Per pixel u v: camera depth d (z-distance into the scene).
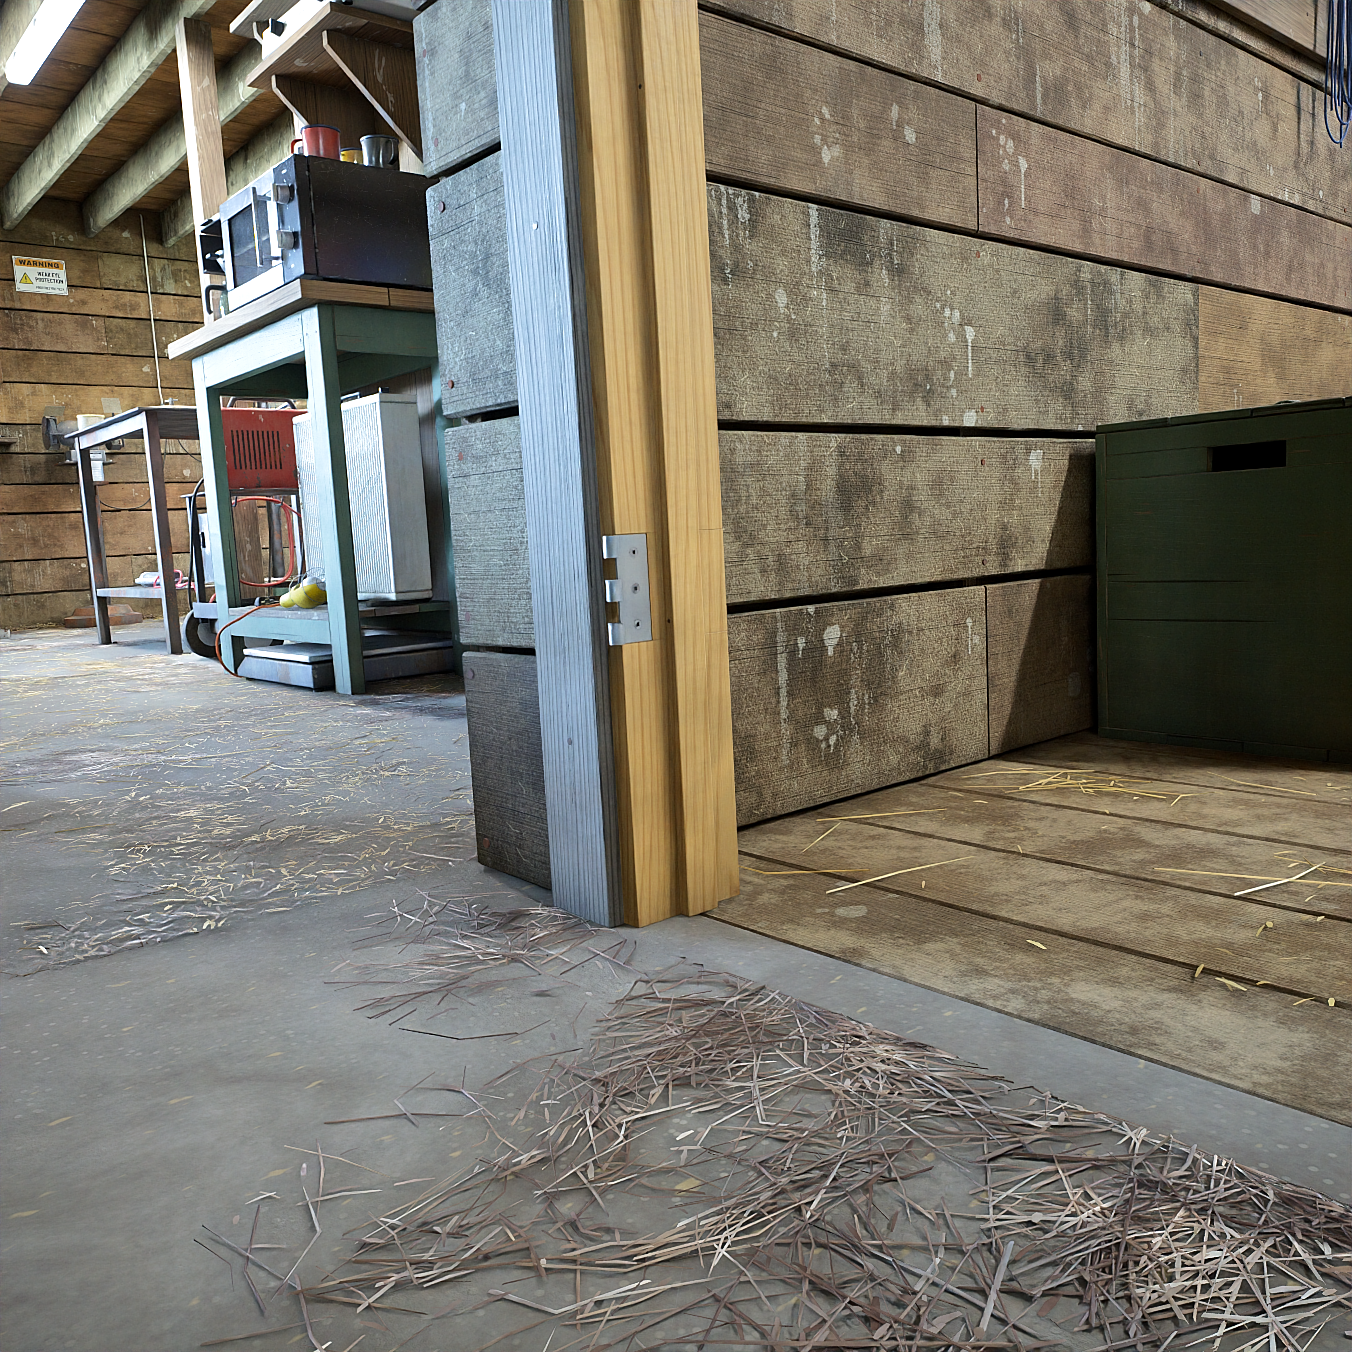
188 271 6.665
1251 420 1.478
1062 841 1.177
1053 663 1.658
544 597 0.999
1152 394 1.798
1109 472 1.633
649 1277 0.520
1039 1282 0.503
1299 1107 0.639
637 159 0.931
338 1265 0.541
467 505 1.115
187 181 6.068
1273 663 1.494
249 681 3.062
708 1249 0.538
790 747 1.315
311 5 2.588
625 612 0.951
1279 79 2.019
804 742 1.329
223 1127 0.678
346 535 2.619
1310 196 2.132
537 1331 0.489
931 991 0.818
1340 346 2.265
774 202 1.246
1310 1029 0.731
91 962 0.970
